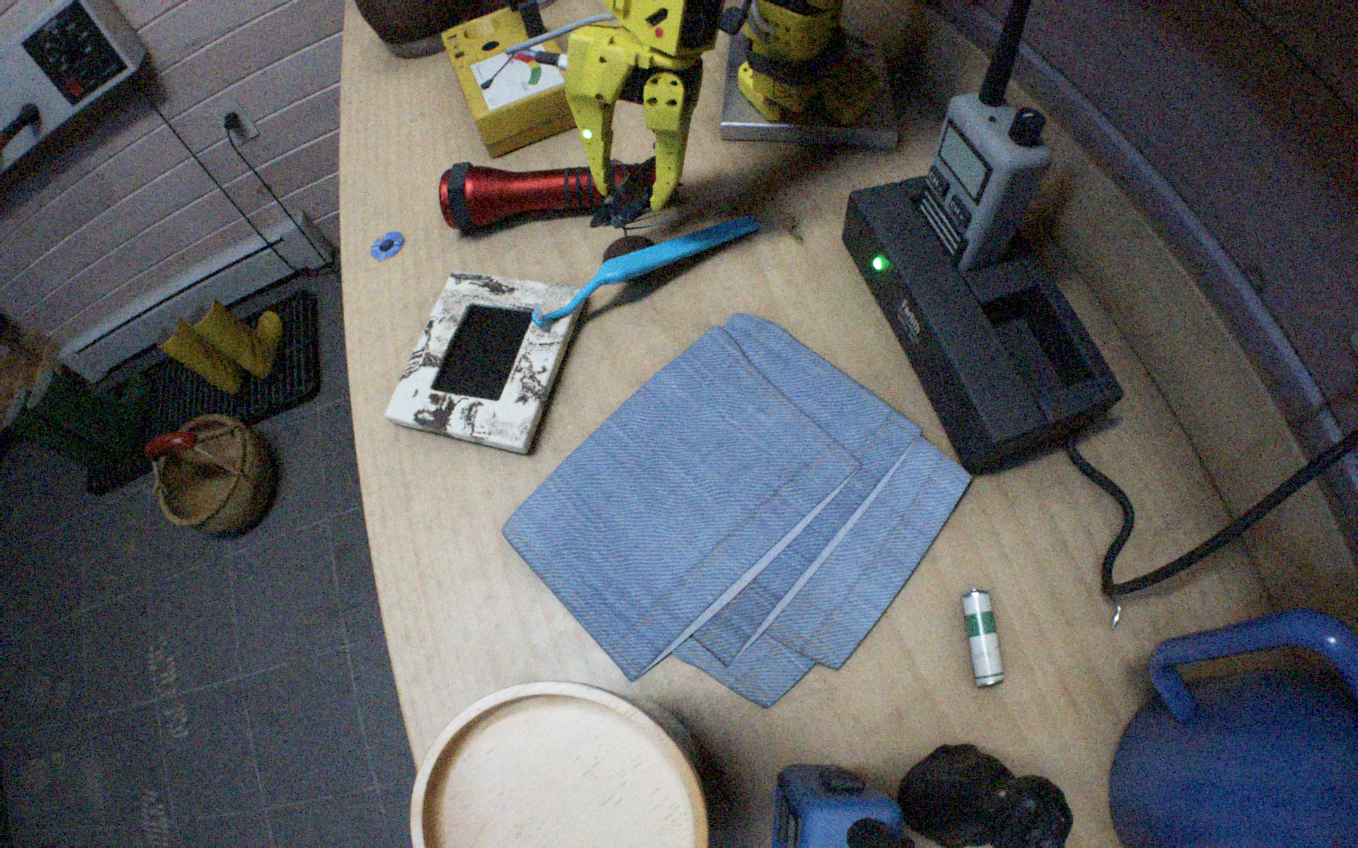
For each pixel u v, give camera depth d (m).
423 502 0.354
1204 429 0.298
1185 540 0.290
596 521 0.325
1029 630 0.286
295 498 1.352
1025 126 0.244
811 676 0.292
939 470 0.319
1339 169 0.168
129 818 1.041
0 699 1.183
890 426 0.331
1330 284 0.196
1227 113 0.221
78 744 1.123
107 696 1.177
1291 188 0.201
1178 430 0.317
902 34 0.445
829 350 0.366
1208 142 0.242
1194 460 0.308
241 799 1.062
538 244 0.426
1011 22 0.225
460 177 0.402
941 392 0.323
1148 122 0.277
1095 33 0.282
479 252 0.429
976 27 0.381
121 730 1.138
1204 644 0.179
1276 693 0.165
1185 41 0.225
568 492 0.329
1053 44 0.320
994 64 0.248
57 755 1.108
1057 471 0.319
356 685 1.157
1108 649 0.274
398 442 0.372
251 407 1.435
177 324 1.259
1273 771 0.141
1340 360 0.202
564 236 0.426
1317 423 0.225
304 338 1.513
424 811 0.183
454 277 0.402
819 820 0.172
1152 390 0.330
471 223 0.417
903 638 0.294
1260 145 0.210
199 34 0.985
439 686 0.308
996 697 0.275
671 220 0.421
